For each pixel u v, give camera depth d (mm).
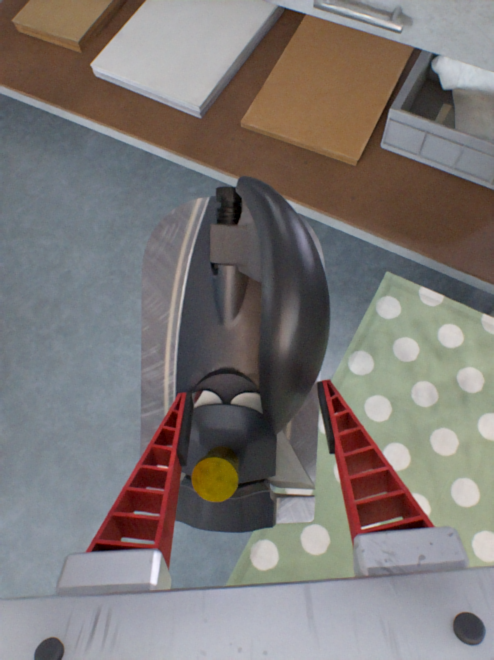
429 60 1238
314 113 1322
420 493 390
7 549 1184
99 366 1327
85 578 122
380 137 1304
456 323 436
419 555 117
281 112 1332
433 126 1129
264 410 179
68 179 1552
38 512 1208
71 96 1446
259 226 165
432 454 399
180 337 195
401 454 401
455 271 1176
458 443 401
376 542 122
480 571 103
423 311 442
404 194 1238
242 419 191
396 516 142
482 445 399
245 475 191
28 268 1451
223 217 181
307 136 1297
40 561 1168
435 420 408
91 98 1436
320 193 1258
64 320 1383
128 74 1396
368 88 1338
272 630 98
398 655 91
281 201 165
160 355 201
